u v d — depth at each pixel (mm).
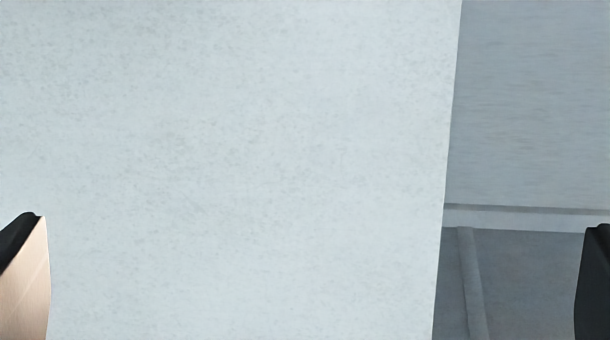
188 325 795
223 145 727
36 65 733
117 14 705
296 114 706
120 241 778
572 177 2703
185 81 714
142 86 722
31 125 754
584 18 2534
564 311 2314
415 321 751
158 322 800
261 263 759
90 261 791
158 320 799
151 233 769
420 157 700
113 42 714
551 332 2229
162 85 719
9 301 115
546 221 2717
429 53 670
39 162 765
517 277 2483
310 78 694
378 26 670
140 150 743
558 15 2544
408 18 663
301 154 717
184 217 758
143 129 736
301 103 702
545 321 2275
